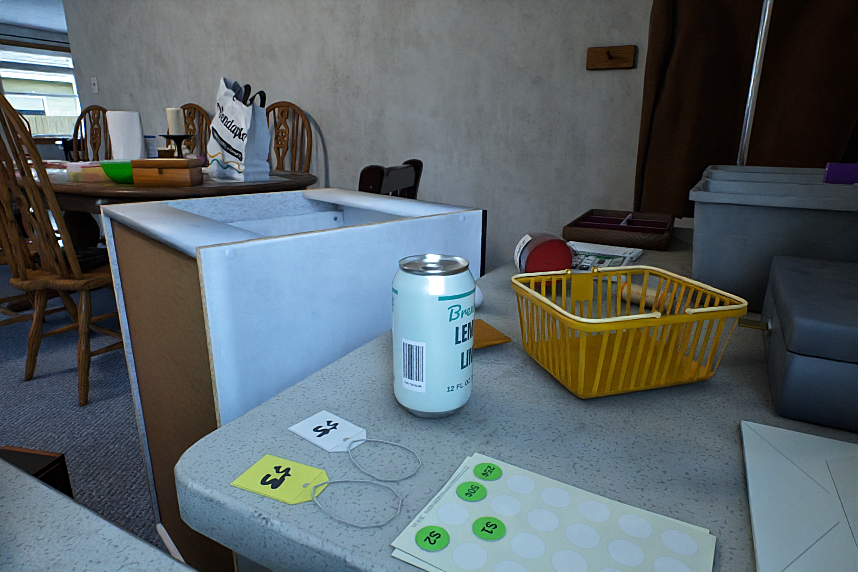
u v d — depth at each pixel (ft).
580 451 1.241
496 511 1.034
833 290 1.551
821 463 1.178
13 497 1.071
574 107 7.960
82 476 4.962
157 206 3.209
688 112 4.544
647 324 1.363
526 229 8.797
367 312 2.743
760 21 3.866
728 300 1.531
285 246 2.340
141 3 11.800
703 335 1.956
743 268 2.162
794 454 1.210
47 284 6.085
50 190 5.530
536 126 8.300
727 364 1.713
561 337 1.443
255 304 2.301
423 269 1.279
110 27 12.488
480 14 8.287
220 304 2.193
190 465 1.178
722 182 2.629
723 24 4.381
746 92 4.466
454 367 1.323
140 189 6.157
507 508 1.042
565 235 3.579
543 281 1.749
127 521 4.399
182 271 2.406
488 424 1.352
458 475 1.140
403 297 1.286
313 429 1.318
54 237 5.851
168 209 3.094
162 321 2.813
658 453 1.236
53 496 1.075
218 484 1.115
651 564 0.910
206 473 1.151
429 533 0.973
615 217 4.320
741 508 1.057
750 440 1.264
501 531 0.979
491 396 1.494
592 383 1.553
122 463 5.159
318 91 10.108
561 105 8.043
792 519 1.006
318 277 2.492
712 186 2.653
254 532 1.042
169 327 2.736
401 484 1.120
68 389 6.607
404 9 8.869
